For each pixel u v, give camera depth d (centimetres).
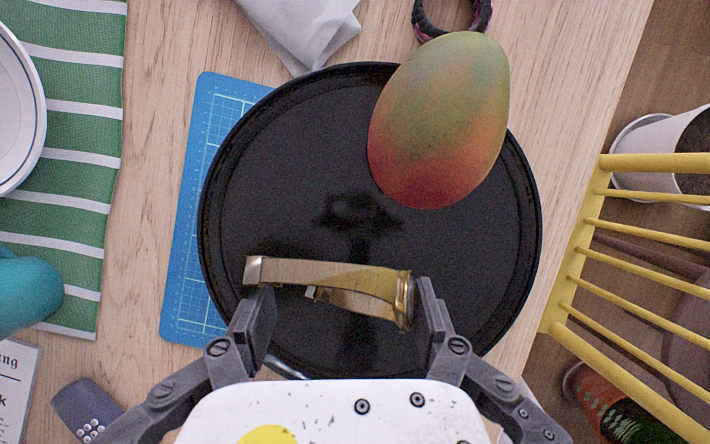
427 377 11.7
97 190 31.7
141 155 31.4
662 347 63.2
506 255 32.9
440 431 9.3
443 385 10.8
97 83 30.1
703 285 59.8
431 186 23.1
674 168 47.4
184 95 30.5
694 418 64.1
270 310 16.4
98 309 33.9
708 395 40.1
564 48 29.8
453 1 29.2
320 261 13.9
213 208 30.8
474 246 32.7
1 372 34.6
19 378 34.7
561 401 119.4
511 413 11.4
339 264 13.8
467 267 33.0
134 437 10.2
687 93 101.9
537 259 31.3
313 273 13.7
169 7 29.3
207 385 12.1
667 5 97.8
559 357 116.5
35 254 32.9
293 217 31.7
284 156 30.8
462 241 32.6
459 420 9.7
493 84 21.1
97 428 33.8
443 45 21.3
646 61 100.4
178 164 31.6
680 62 100.4
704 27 98.8
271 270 14.2
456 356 12.6
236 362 12.0
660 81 101.3
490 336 33.3
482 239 32.6
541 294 33.7
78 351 34.8
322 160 30.9
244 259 32.3
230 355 12.3
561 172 31.7
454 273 33.1
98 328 34.3
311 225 31.9
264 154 30.7
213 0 29.2
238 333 13.1
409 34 29.7
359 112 30.2
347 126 30.4
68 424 33.8
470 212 32.1
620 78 30.3
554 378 117.9
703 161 43.5
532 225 31.5
